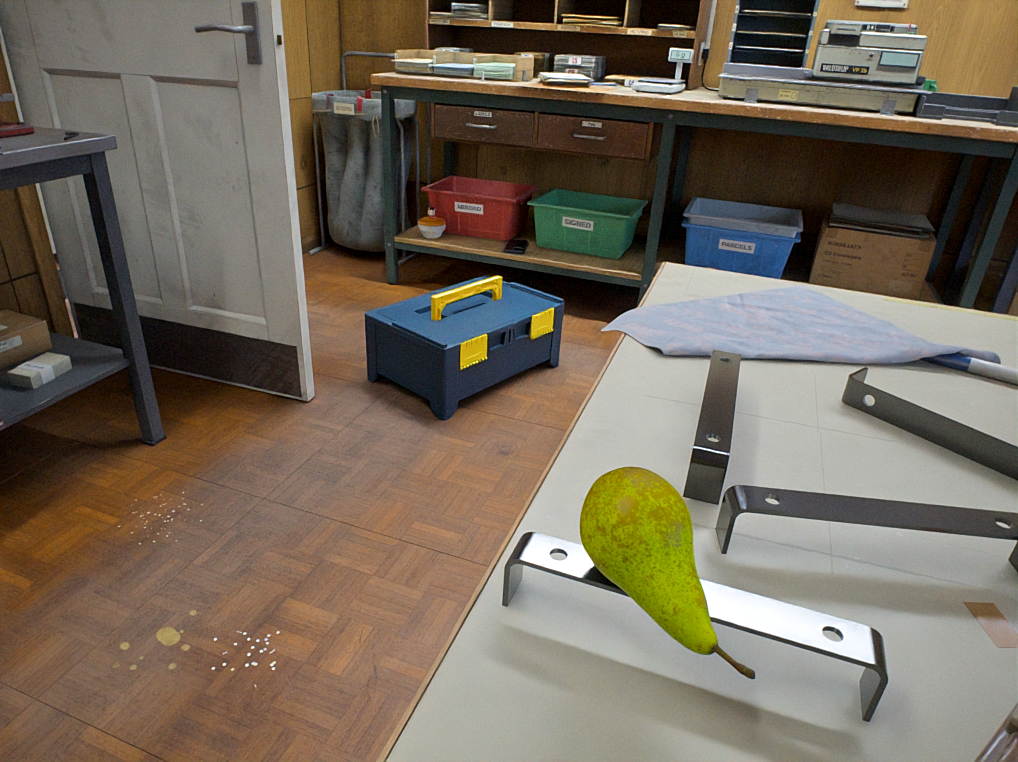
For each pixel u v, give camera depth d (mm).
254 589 1423
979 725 340
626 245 2890
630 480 349
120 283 1659
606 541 338
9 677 1205
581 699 345
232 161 1833
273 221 1860
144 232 2037
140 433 1920
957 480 534
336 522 1624
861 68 2246
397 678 1247
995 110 2228
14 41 1878
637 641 380
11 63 1914
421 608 1399
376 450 1900
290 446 1898
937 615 406
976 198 2673
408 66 2683
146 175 1931
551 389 2263
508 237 2966
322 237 3456
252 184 1831
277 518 1626
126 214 2029
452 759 314
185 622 1337
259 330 2042
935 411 633
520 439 1984
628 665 365
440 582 1467
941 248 2760
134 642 1288
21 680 1201
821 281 2589
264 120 1738
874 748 327
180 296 2086
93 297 2210
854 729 336
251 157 1797
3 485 1684
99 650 1267
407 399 2161
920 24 2529
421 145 3436
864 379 654
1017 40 2447
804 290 916
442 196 2961
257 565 1485
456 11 2803
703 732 331
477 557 1540
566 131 2518
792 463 545
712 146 2966
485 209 2924
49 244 2142
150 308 2147
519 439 1984
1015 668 372
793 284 940
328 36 3257
